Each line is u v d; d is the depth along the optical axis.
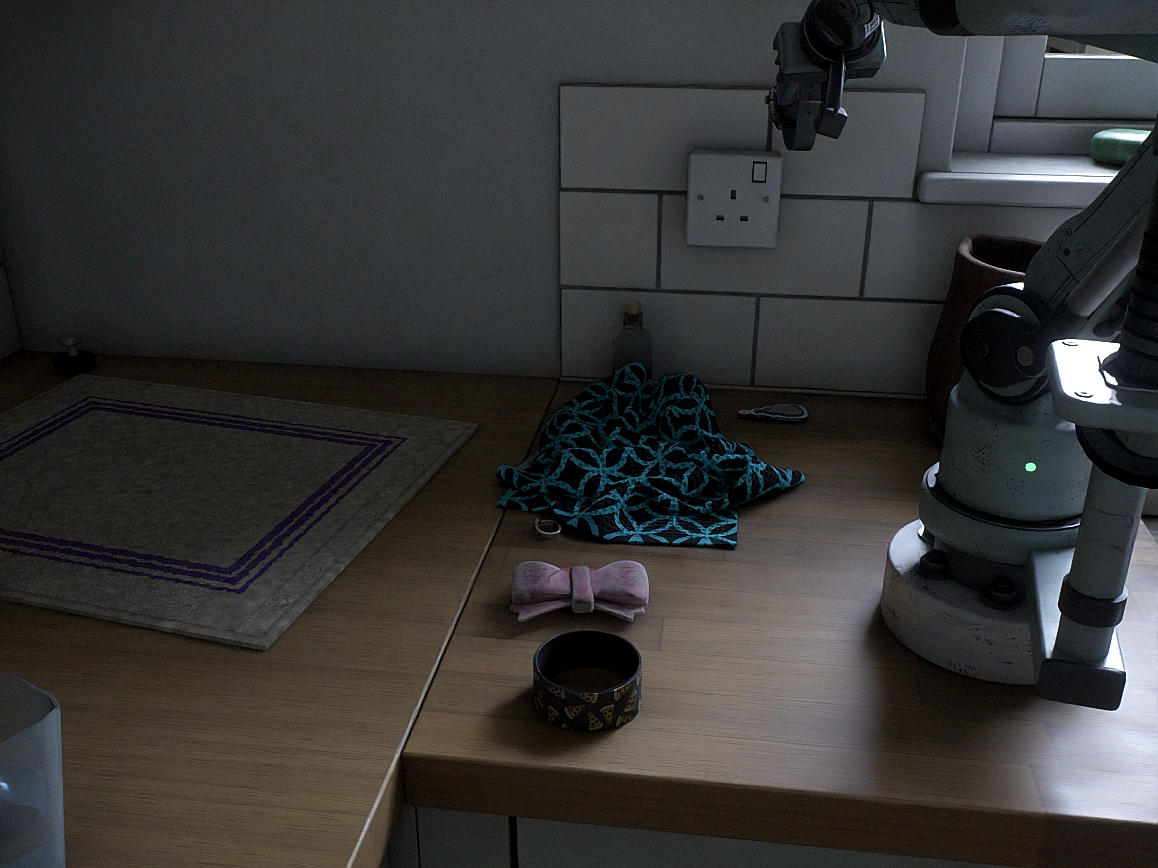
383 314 1.175
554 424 0.973
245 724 0.658
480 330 1.168
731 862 0.660
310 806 0.596
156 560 0.822
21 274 1.213
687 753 0.635
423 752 0.636
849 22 0.769
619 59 1.038
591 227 1.098
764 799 0.613
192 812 0.592
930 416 1.022
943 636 0.700
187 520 0.878
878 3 0.727
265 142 1.116
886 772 0.621
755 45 1.017
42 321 1.234
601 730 0.651
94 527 0.867
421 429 1.040
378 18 1.052
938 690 0.689
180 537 0.853
